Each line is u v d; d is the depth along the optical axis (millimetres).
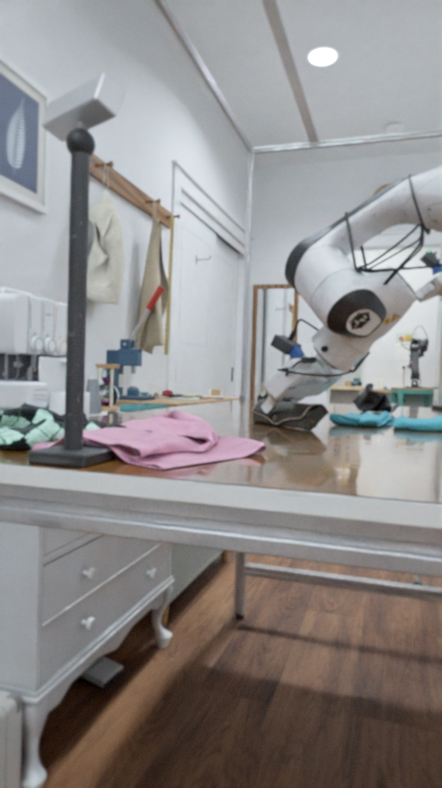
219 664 1840
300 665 1850
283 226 4655
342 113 3714
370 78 3275
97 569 1472
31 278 1931
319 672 1809
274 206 4675
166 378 3103
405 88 3374
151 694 1655
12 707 1179
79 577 1388
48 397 1356
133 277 2672
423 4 2623
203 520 472
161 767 1348
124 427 678
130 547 1656
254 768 1354
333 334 935
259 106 3653
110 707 1584
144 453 523
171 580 1954
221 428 931
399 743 1465
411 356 5202
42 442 593
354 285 831
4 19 1753
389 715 1587
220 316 4226
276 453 638
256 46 2995
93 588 1456
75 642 1381
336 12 2699
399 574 2760
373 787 1303
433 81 3287
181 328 3357
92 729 1484
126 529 484
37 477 499
